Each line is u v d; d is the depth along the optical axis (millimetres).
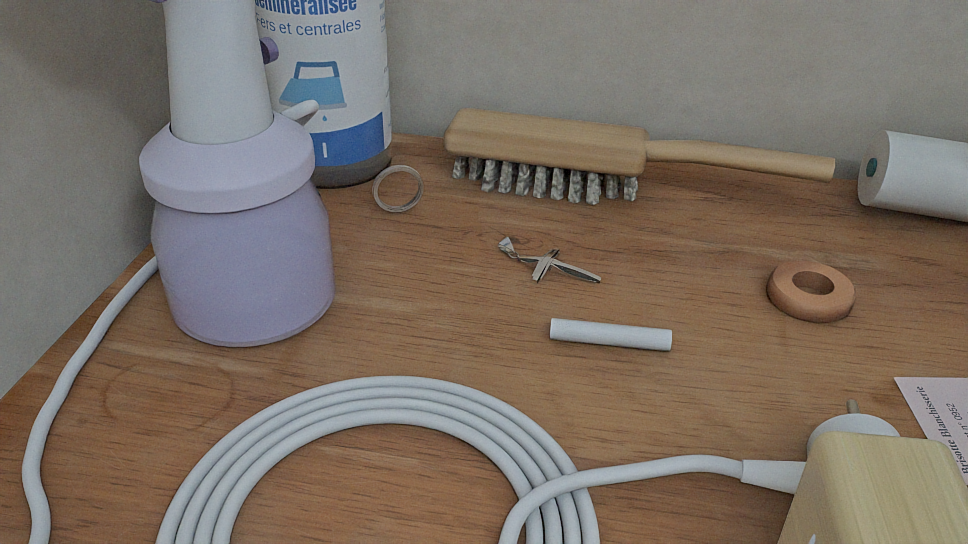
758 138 585
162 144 381
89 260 524
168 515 328
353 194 543
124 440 368
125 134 544
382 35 515
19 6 438
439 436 372
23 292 469
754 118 578
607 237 505
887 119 559
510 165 537
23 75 447
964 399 393
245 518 335
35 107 459
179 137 377
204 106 365
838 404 391
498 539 328
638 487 350
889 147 493
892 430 332
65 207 495
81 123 499
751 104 572
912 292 462
